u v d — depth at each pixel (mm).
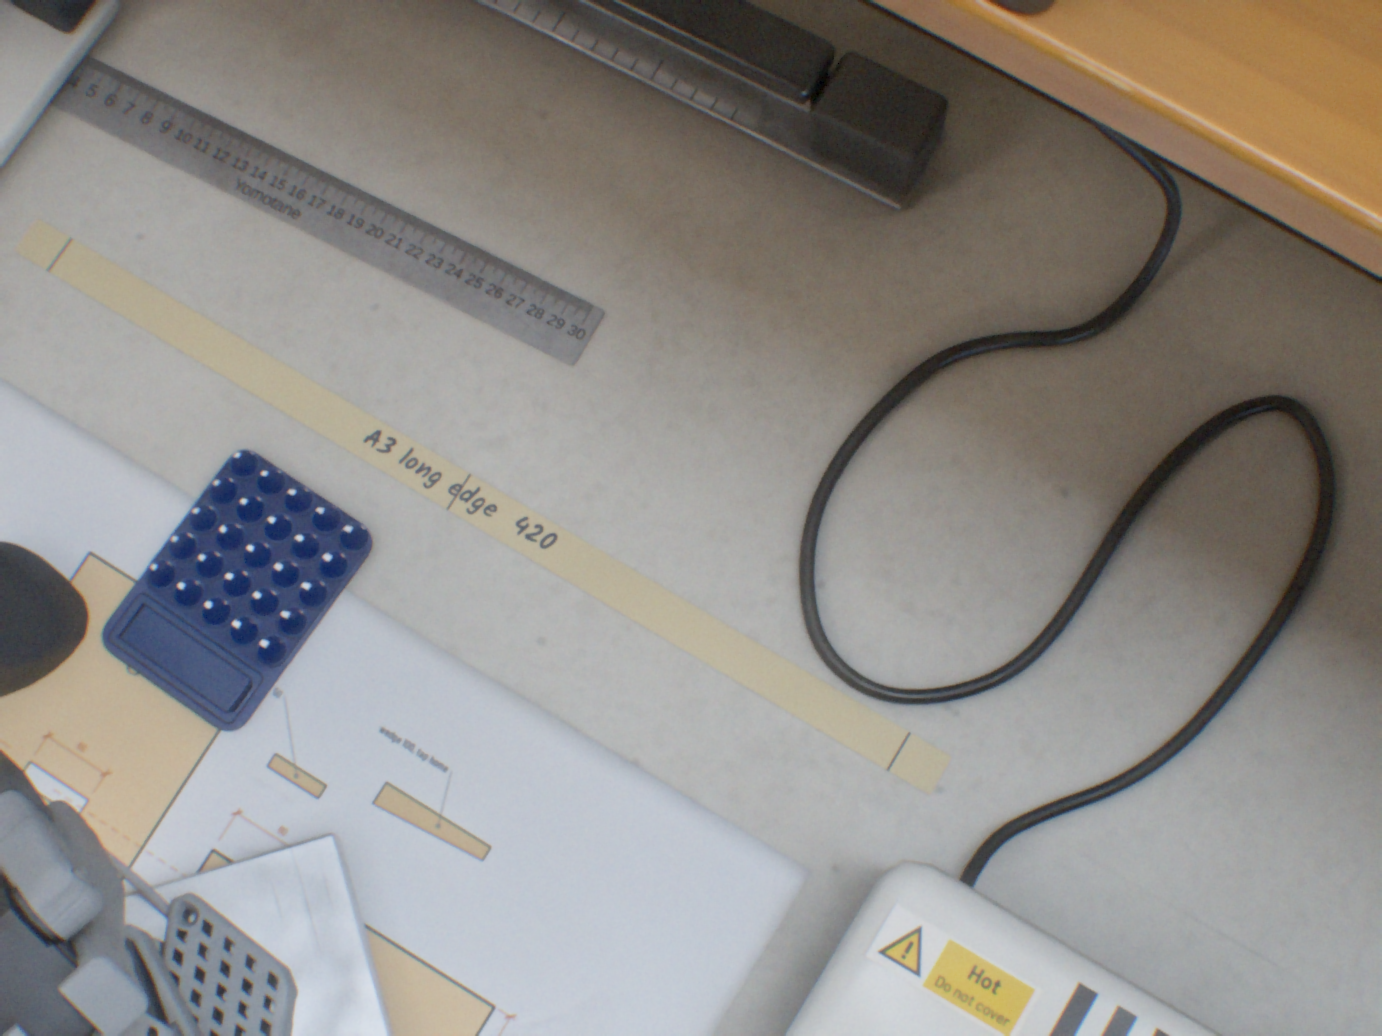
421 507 944
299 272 975
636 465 947
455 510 943
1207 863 897
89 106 999
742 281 970
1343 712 913
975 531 937
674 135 990
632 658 924
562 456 949
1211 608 926
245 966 860
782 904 895
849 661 922
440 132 992
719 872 899
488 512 942
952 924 801
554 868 900
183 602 927
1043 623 926
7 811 670
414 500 945
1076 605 921
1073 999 792
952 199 979
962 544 936
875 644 924
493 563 937
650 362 960
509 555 937
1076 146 986
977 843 901
